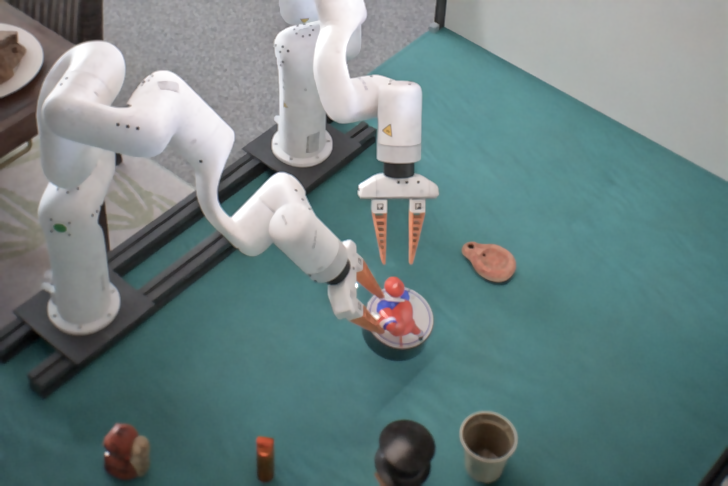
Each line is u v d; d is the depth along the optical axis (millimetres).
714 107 2772
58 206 2232
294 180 2153
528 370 2445
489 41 3133
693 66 2758
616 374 2448
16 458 2272
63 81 2039
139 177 3867
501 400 2392
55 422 2326
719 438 2357
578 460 2308
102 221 3388
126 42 4345
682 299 2590
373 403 2376
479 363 2451
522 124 2955
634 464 2308
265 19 4467
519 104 3007
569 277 2619
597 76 2952
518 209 2754
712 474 1594
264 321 2505
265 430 2326
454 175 2823
